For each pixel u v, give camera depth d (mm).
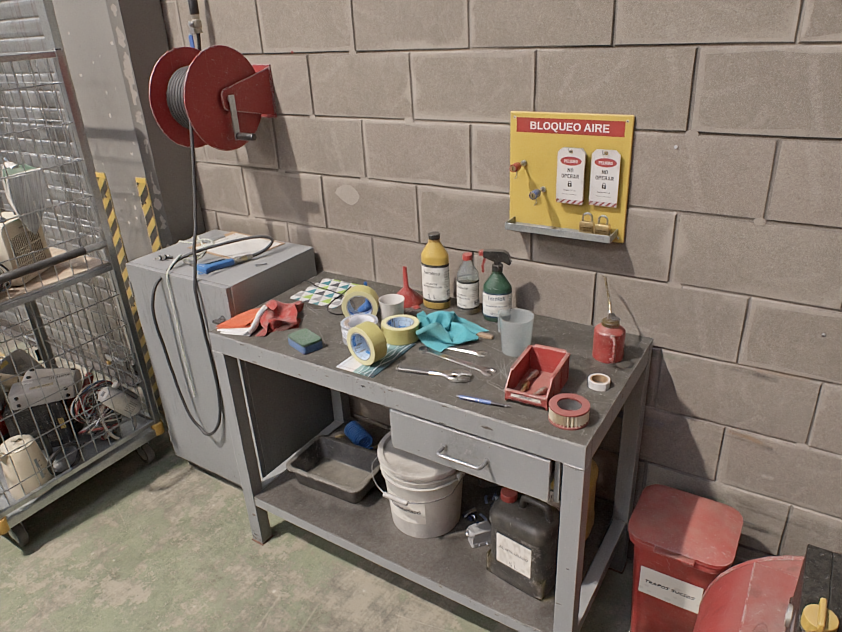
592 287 1853
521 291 1989
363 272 2325
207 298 2136
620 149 1649
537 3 1630
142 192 2504
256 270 2191
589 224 1737
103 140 2520
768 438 1745
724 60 1454
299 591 2122
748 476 1819
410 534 2015
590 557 1902
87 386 2577
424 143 1973
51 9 2619
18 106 3043
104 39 2281
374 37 1923
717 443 1829
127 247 2723
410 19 1837
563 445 1402
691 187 1602
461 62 1803
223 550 2306
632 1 1510
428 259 1970
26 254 2147
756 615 1095
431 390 1606
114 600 2126
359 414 2644
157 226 2547
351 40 1973
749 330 1658
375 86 1989
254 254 2284
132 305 2877
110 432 2588
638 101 1589
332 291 2208
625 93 1599
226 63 2055
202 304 2166
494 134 1836
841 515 1714
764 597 1127
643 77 1562
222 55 2036
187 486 2637
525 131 1769
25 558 2317
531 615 1732
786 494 1777
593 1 1556
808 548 1017
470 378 1646
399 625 1983
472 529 1955
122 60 2284
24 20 2743
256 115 2202
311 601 2083
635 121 1612
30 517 2515
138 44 2302
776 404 1694
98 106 2452
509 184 1871
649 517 1731
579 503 1441
